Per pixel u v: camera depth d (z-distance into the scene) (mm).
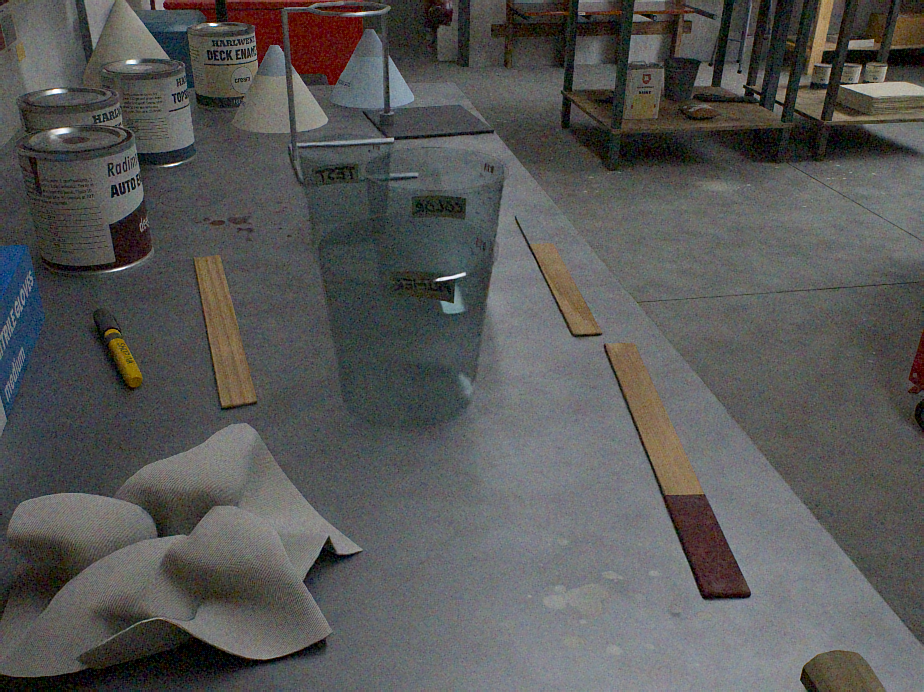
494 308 827
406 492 582
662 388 705
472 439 638
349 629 478
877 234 3514
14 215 1020
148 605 448
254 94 1361
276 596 465
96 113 983
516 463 613
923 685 452
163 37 1749
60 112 964
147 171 1173
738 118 4312
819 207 3787
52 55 1596
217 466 506
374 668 455
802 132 4867
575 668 457
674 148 4555
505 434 644
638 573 519
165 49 1760
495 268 910
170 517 496
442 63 6412
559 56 6410
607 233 3482
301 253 936
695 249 3349
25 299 733
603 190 3946
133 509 484
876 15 6404
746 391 2441
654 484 594
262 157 1238
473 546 537
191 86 1801
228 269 897
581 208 3733
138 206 883
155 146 1164
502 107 5275
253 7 2182
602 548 538
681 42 6532
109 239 864
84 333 771
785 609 496
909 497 2040
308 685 445
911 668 462
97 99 1009
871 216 3697
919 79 6137
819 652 470
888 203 3844
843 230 3548
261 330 781
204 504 509
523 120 5012
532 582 511
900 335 2751
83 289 849
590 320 801
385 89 1370
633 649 469
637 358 740
